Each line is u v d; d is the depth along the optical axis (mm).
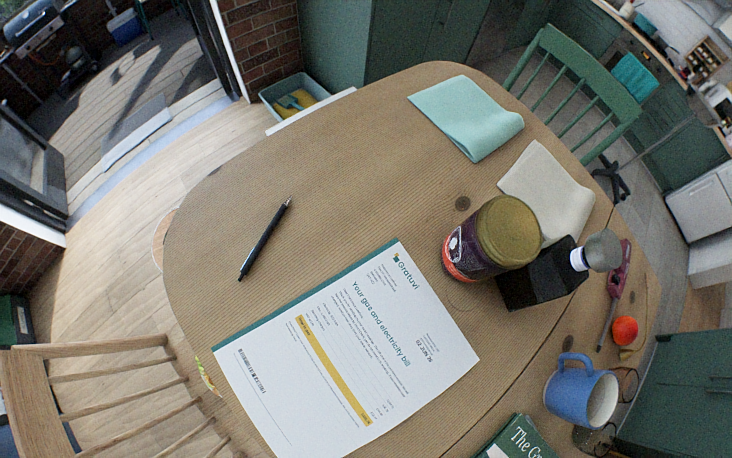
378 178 378
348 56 1009
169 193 1143
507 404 269
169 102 1382
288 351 285
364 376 278
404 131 416
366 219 353
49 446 108
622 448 676
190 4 787
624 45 1108
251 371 270
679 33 756
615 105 446
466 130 413
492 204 229
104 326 864
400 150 400
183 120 1323
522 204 232
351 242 340
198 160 1222
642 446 527
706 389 396
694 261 1173
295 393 265
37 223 768
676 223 1390
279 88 1346
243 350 278
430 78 479
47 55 1177
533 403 268
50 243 848
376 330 300
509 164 409
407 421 261
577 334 305
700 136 876
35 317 774
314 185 368
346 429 254
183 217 337
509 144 428
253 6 877
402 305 311
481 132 410
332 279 320
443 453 247
